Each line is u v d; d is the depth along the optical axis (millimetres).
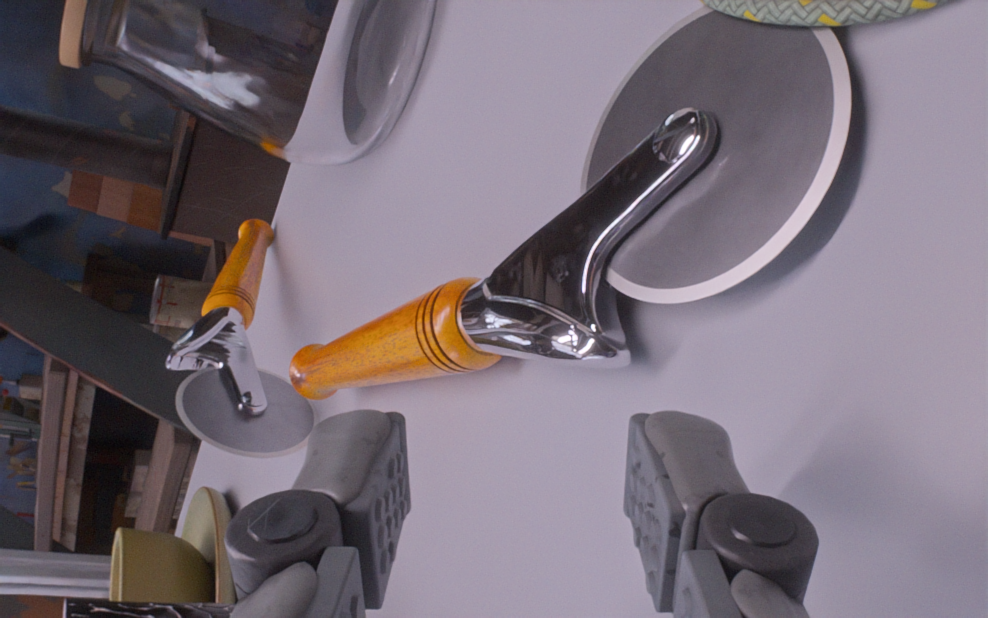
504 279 158
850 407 102
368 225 302
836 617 97
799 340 112
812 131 109
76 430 2601
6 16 2349
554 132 185
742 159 120
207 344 319
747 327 121
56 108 2617
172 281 2049
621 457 143
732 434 120
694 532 78
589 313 137
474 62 235
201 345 317
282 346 395
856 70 110
